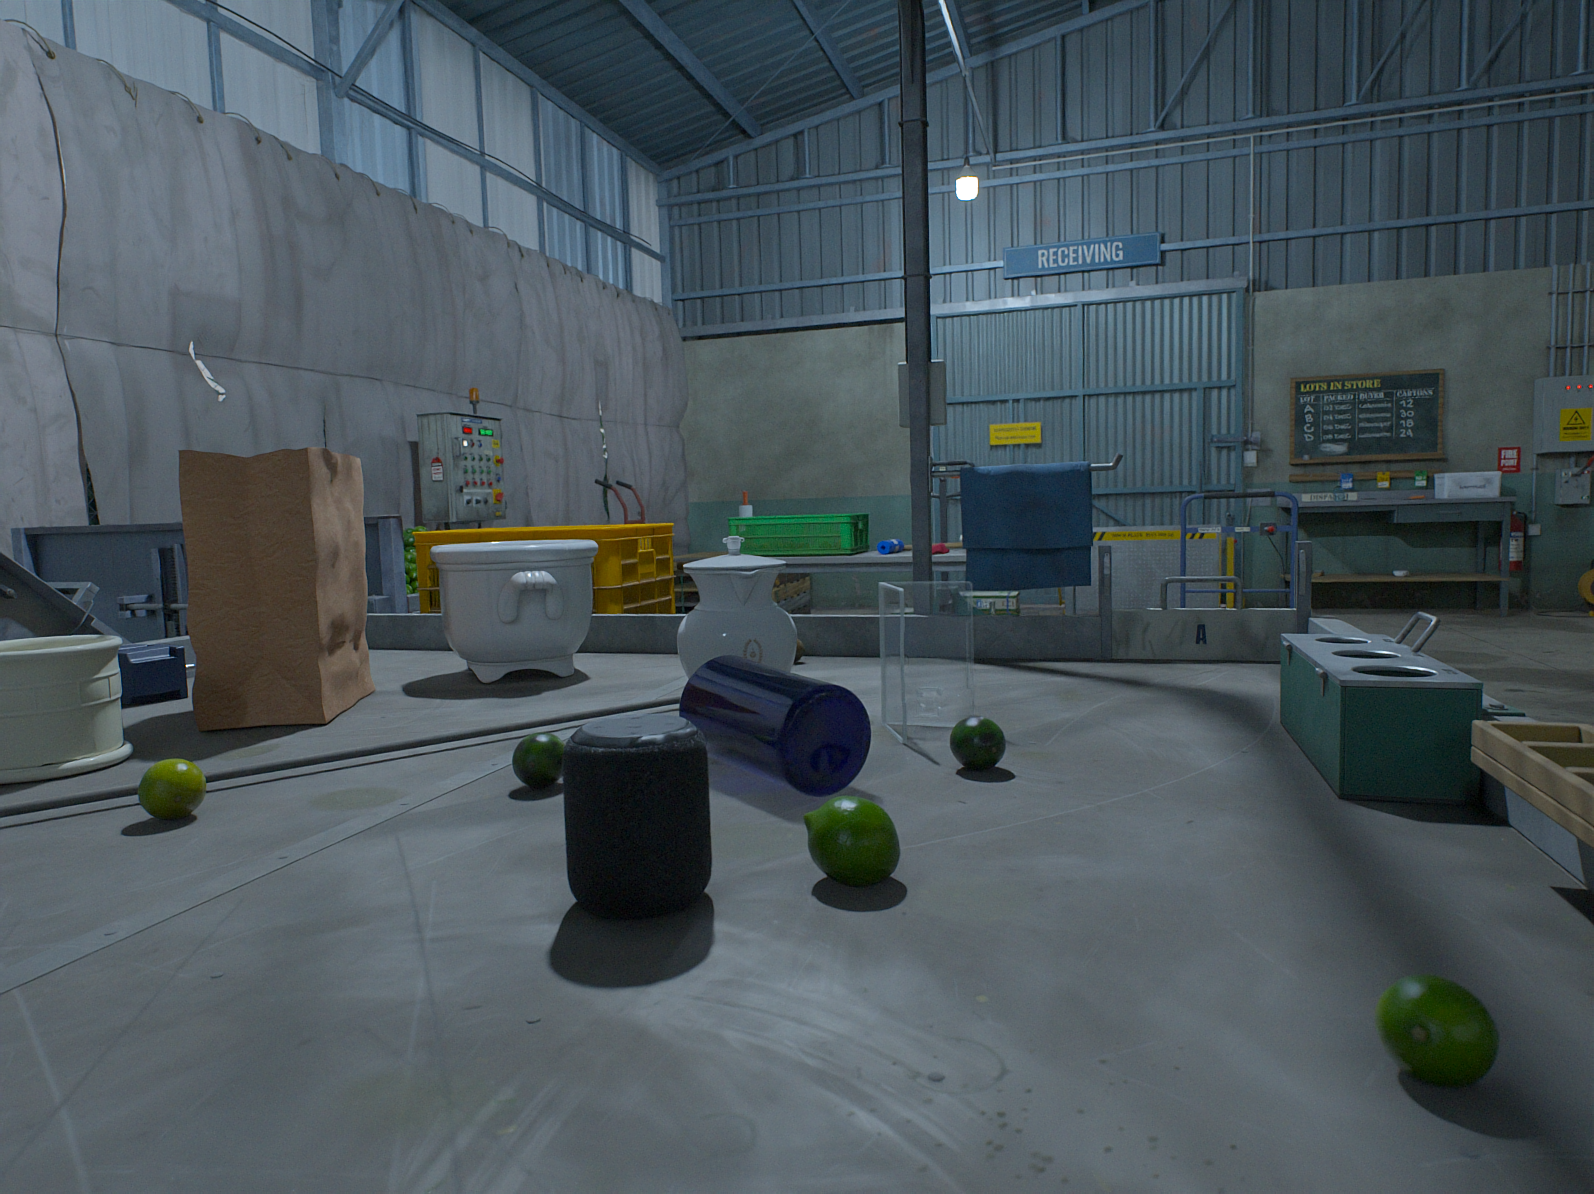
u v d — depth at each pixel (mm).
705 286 9810
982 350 8899
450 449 5589
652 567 2795
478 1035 512
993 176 8927
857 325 9391
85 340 4080
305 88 5467
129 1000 562
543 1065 482
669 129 9113
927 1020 513
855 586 9490
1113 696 1330
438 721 1305
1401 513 7562
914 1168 399
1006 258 8864
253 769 1020
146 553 3406
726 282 9744
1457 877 678
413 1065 486
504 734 1215
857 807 690
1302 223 8217
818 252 9465
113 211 4155
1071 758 1020
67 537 3508
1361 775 849
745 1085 460
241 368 4818
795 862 746
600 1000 545
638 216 9350
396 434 5829
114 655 1131
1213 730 1121
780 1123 431
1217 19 8146
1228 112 8308
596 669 1698
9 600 2422
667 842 636
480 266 6612
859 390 9310
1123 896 664
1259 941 591
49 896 725
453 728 1259
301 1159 417
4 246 3761
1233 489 8344
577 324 7903
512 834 833
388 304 5739
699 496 9882
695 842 651
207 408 4591
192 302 4540
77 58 4103
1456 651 5954
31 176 3866
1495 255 7841
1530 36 7651
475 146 6921
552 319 7508
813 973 568
